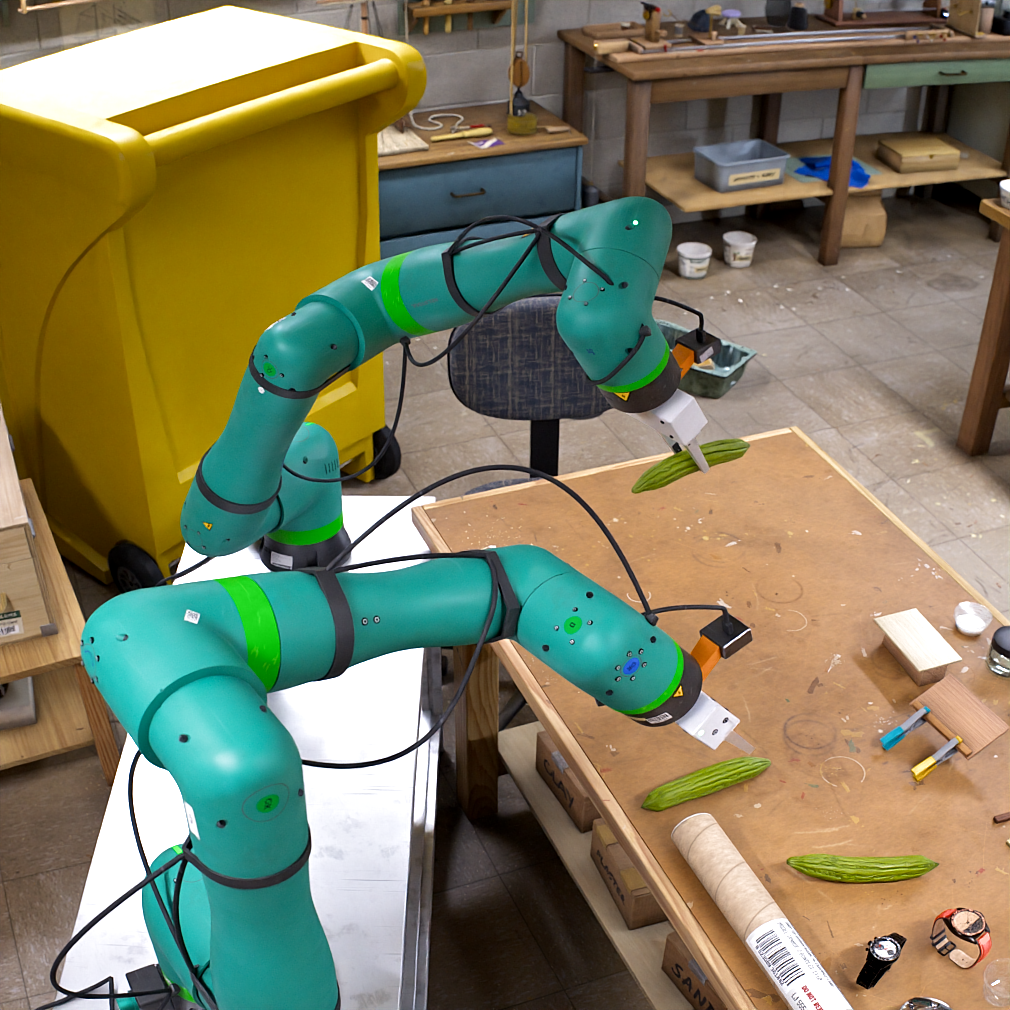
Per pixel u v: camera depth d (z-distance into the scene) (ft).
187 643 3.864
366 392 11.332
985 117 16.992
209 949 4.521
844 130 15.054
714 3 15.454
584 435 12.893
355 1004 5.235
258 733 3.621
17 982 7.705
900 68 14.772
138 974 5.059
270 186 9.533
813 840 5.672
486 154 13.894
